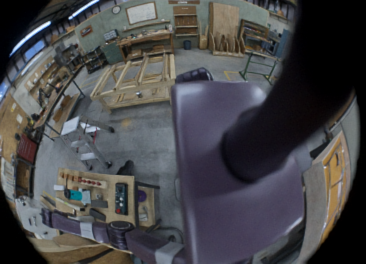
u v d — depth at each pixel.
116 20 2.118
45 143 1.877
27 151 1.243
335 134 0.955
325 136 1.266
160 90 1.957
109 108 1.903
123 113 2.008
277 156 0.051
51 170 1.467
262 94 0.165
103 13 1.697
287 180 0.092
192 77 0.263
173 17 2.378
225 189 0.103
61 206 0.481
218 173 0.112
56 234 0.573
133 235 0.215
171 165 1.487
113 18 2.013
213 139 0.132
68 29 2.048
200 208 0.096
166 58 1.765
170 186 1.351
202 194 0.103
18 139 0.879
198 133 0.137
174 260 0.119
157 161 1.526
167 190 1.328
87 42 2.447
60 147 1.758
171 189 1.331
